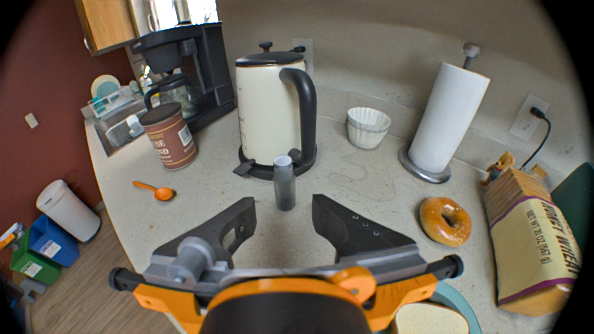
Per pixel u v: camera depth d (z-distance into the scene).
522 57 0.159
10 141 0.497
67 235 0.973
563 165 0.169
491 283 0.155
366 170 0.364
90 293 0.773
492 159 0.306
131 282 0.059
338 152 0.414
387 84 0.402
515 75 0.189
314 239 0.257
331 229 0.115
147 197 0.329
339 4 0.330
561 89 0.119
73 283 0.786
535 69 0.149
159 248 0.074
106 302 0.760
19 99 0.487
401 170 0.359
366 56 0.387
